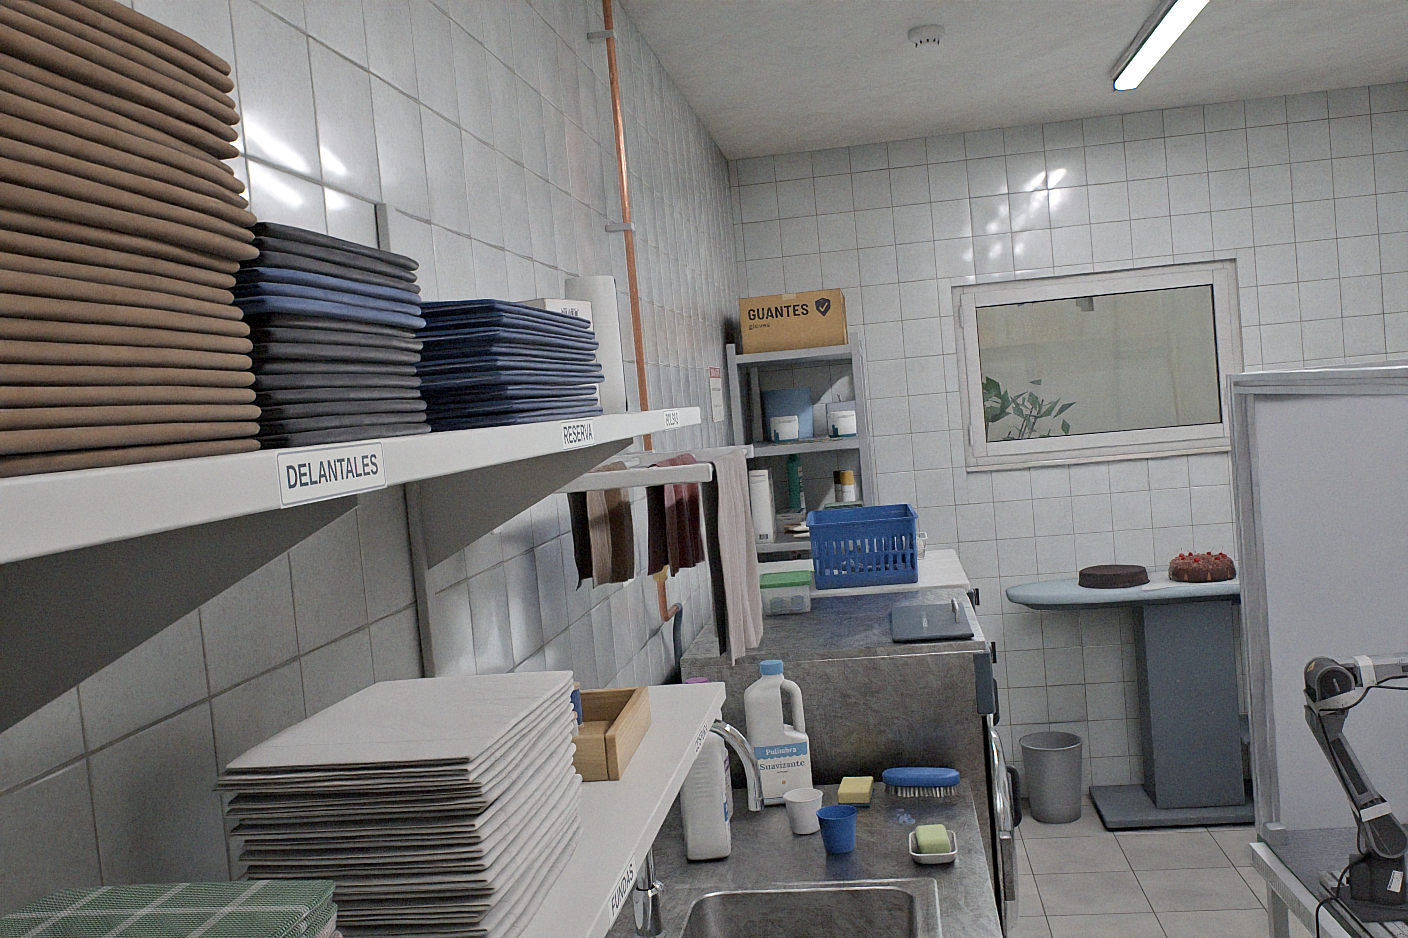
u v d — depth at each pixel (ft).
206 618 3.185
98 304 1.343
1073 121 15.645
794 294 13.998
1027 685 16.192
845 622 9.741
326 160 4.126
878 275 16.119
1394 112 15.096
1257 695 8.314
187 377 1.515
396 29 4.854
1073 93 14.147
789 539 14.311
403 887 2.598
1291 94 15.247
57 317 1.274
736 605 5.893
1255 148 15.355
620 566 6.321
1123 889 13.143
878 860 7.142
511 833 2.755
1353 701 6.759
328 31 4.222
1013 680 16.214
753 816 8.096
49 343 1.267
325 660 3.823
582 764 3.842
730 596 5.667
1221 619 14.690
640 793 3.685
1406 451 8.231
